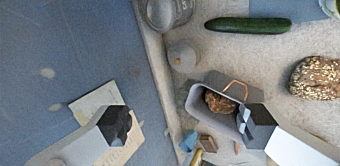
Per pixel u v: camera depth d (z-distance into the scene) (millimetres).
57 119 281
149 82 502
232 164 664
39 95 253
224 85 390
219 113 429
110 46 358
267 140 62
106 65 355
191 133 668
